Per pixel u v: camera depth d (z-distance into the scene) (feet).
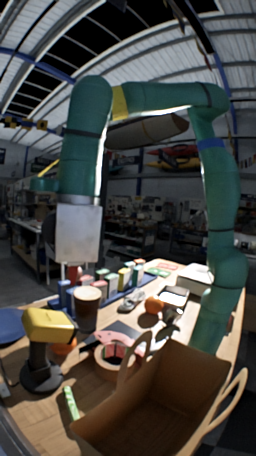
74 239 0.742
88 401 0.804
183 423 0.597
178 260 14.831
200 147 1.160
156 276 3.127
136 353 1.132
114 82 17.002
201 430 0.272
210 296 1.155
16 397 0.683
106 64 13.793
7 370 0.894
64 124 28.583
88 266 8.768
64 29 7.884
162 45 9.918
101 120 0.744
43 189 0.702
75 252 0.755
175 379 0.745
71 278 0.896
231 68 10.124
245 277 1.060
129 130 12.115
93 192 0.831
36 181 0.677
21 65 12.629
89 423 0.372
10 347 1.149
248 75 9.418
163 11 5.650
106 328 1.677
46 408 0.674
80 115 0.699
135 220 14.915
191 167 21.809
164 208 25.000
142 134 11.997
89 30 8.571
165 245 21.137
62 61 12.759
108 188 35.198
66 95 20.070
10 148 38.054
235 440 1.002
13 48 9.399
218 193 1.093
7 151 37.633
